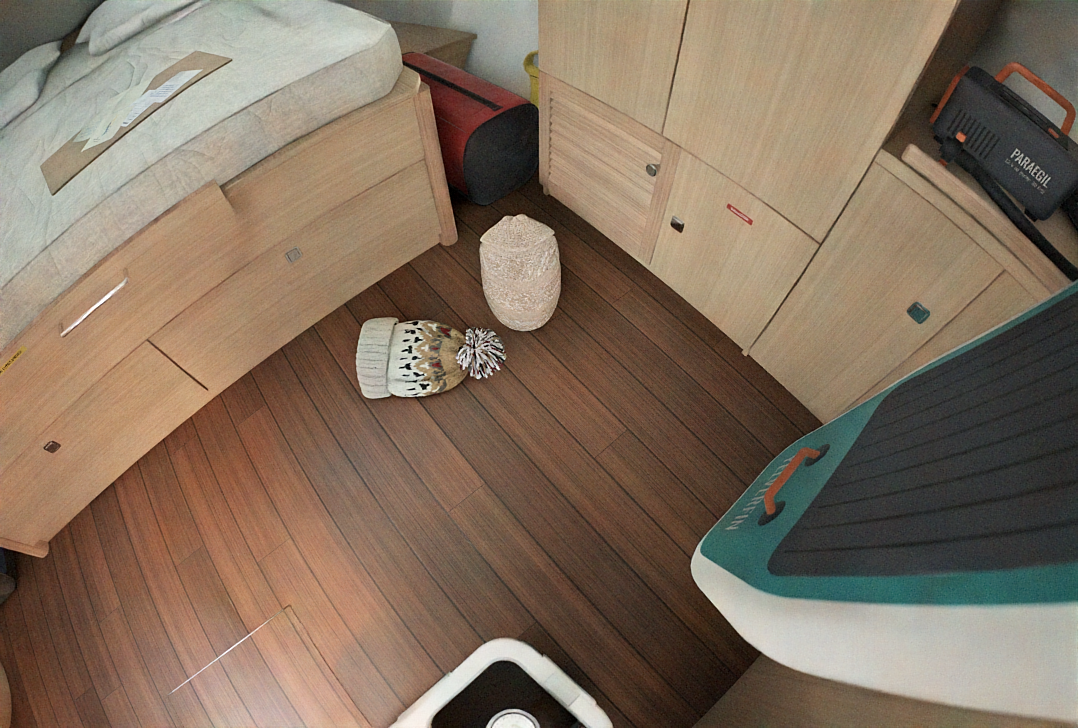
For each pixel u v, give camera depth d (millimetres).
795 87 553
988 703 176
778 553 523
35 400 604
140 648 728
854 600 332
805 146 606
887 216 562
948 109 479
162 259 654
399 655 769
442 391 999
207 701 694
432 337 1019
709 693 728
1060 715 126
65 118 709
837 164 580
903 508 372
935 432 422
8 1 806
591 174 1079
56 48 994
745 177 738
